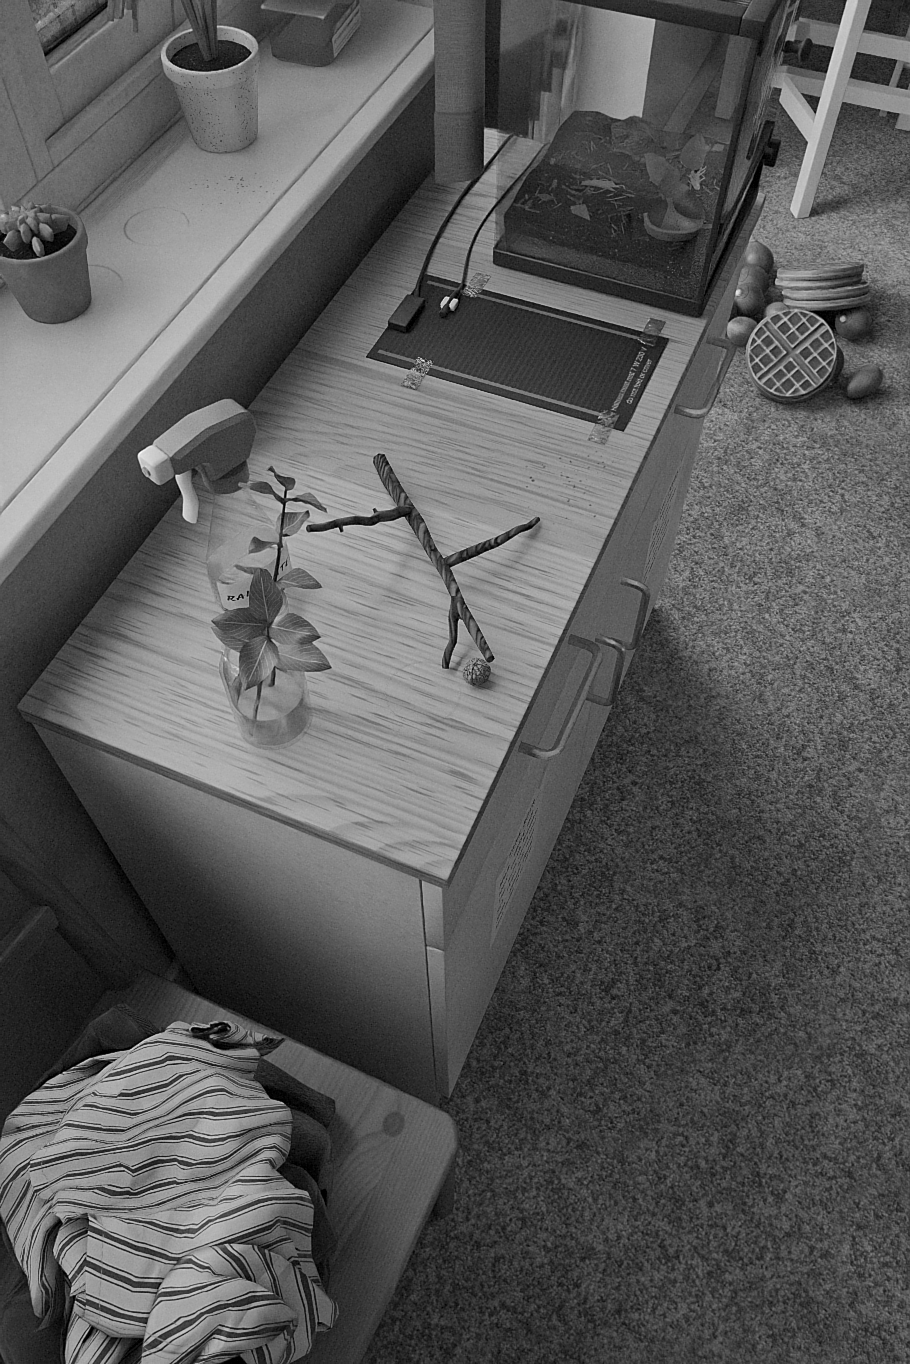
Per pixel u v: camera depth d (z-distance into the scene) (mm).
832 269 2246
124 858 1126
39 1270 741
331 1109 986
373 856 826
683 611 1920
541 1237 1368
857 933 1589
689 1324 1315
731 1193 1396
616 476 1030
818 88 2698
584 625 1097
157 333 966
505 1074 1479
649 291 1155
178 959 1473
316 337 1144
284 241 1055
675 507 1606
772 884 1632
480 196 1285
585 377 1105
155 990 1096
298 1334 777
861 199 2613
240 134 1110
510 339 1139
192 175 1101
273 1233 764
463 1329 1313
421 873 813
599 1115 1449
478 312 1163
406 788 844
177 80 1056
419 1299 1331
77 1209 744
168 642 923
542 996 1539
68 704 889
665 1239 1367
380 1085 1043
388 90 1191
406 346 1133
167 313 980
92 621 936
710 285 1168
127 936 1319
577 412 1077
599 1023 1517
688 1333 1310
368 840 820
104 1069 809
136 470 1005
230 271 1013
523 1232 1371
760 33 917
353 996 1186
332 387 1101
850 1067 1483
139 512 1034
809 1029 1512
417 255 1222
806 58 1106
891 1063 1486
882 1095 1462
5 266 910
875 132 2777
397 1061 1344
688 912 1608
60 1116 802
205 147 1120
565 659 1050
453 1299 1331
